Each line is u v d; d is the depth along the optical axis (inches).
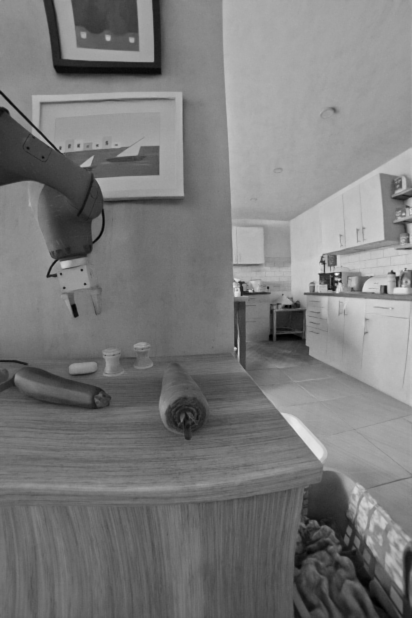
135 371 19.33
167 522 7.79
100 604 7.85
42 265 22.10
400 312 62.97
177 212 23.11
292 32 38.28
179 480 7.49
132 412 12.46
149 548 7.84
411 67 45.35
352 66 44.41
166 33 20.99
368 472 38.70
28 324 22.45
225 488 7.35
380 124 61.36
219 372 18.77
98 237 21.45
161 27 20.88
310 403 70.65
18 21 19.55
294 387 84.02
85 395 12.11
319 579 19.55
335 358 100.89
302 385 85.17
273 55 42.38
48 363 21.11
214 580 8.34
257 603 8.71
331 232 110.34
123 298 23.32
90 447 9.17
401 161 75.72
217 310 24.42
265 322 161.39
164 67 21.35
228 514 8.02
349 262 114.26
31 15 19.62
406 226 77.72
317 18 36.61
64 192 14.51
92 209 16.98
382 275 92.42
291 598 8.89
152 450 9.20
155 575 8.00
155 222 22.97
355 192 89.67
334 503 28.39
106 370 18.24
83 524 7.45
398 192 72.70
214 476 7.67
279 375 97.19
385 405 63.10
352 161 84.84
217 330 24.61
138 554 7.82
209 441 9.83
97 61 19.65
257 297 159.21
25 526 7.21
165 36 21.01
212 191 23.27
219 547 8.17
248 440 9.76
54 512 7.28
